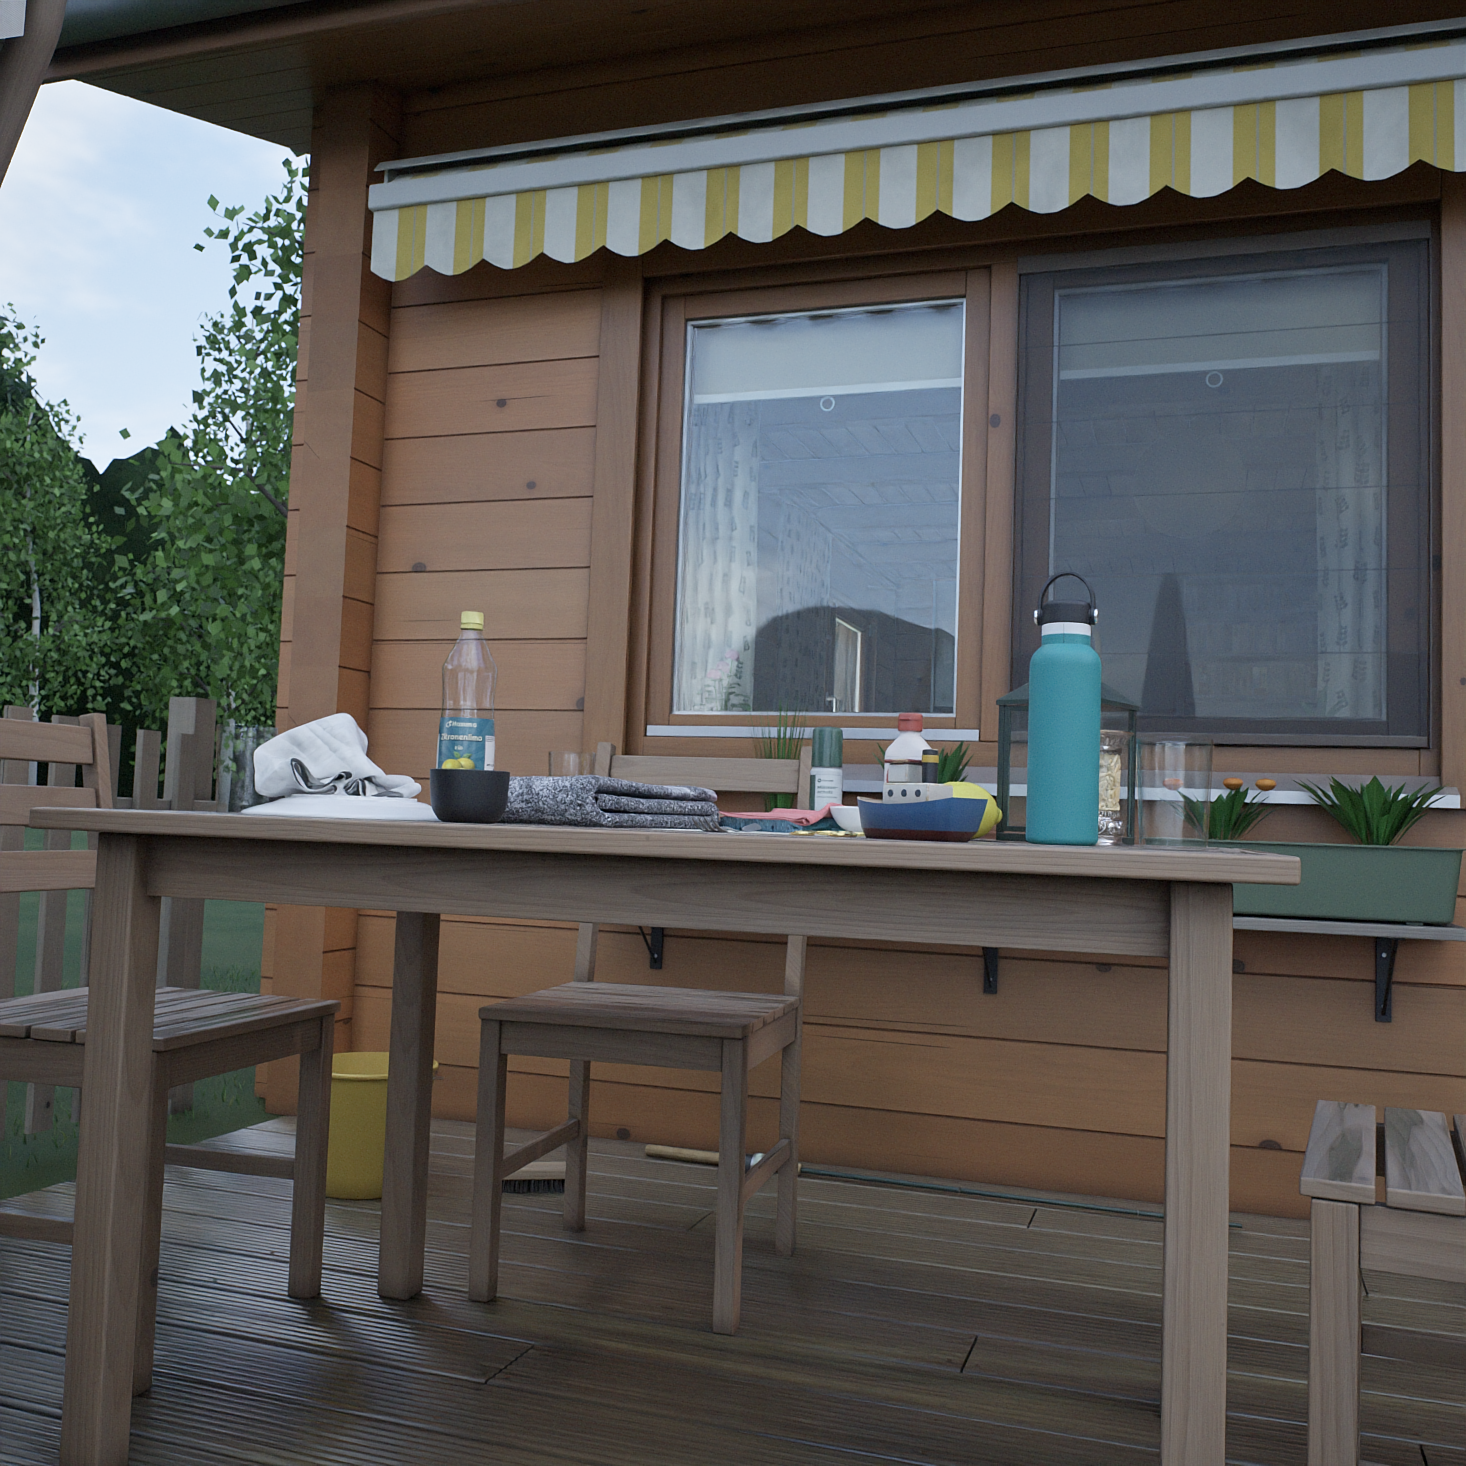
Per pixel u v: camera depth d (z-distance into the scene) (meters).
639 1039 2.094
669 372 3.385
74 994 2.121
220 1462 1.575
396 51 3.302
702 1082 3.178
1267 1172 2.784
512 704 3.407
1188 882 1.215
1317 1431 1.227
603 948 3.281
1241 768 2.881
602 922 1.400
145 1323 1.750
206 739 3.433
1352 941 2.766
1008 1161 2.947
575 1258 2.354
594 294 3.420
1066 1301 2.224
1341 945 2.772
